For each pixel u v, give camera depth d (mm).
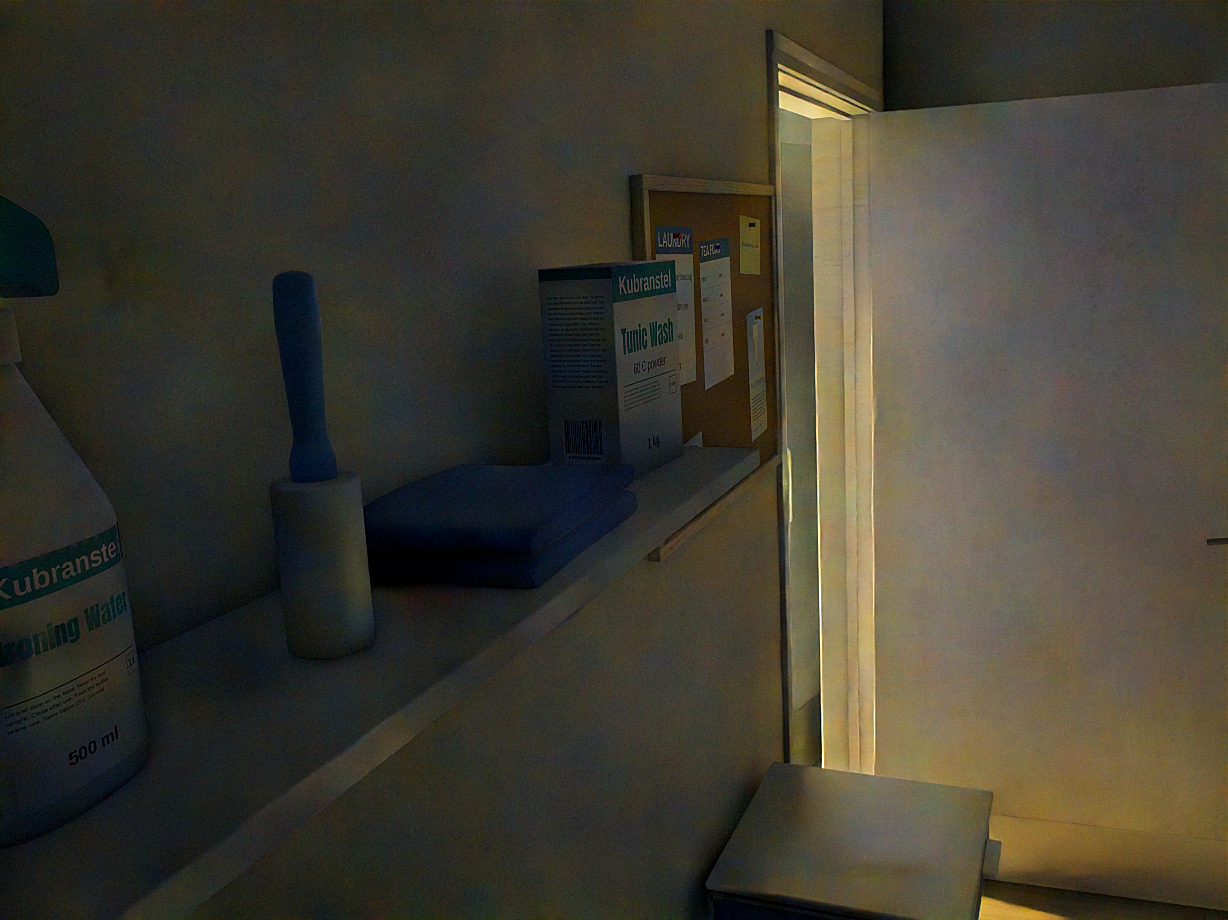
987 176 2754
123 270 642
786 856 1682
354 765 524
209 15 700
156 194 664
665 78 1460
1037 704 2976
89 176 619
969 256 2805
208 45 700
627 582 1382
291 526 616
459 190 986
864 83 2768
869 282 2942
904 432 2946
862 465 3048
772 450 1979
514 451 1095
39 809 448
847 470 3054
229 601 730
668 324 1114
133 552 655
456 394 990
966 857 1656
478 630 668
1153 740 2896
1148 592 2826
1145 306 2696
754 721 1959
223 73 712
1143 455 2765
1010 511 2898
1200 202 2614
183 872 424
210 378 709
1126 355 2732
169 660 646
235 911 743
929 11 2946
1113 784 2952
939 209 2806
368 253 862
